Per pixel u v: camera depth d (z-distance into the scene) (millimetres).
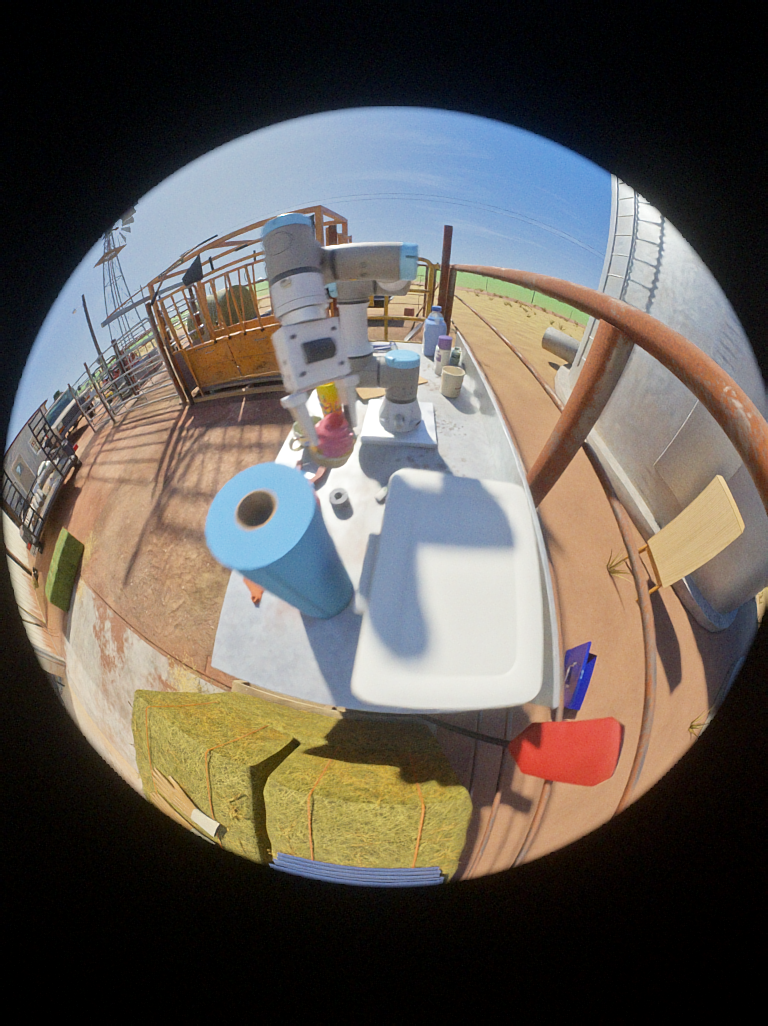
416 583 240
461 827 124
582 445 400
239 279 1867
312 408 768
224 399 2497
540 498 520
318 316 206
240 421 2177
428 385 870
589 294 221
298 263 158
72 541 905
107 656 624
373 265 217
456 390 794
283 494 212
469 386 885
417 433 665
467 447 664
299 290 177
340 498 521
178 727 214
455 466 619
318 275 181
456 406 788
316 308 200
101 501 1511
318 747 431
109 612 862
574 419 346
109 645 694
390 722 757
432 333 948
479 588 236
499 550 262
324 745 453
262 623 379
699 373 73
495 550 262
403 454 639
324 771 293
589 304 231
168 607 1052
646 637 169
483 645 200
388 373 544
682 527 750
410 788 250
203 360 2169
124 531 1327
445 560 255
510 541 268
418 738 557
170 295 1234
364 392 793
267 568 177
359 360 520
